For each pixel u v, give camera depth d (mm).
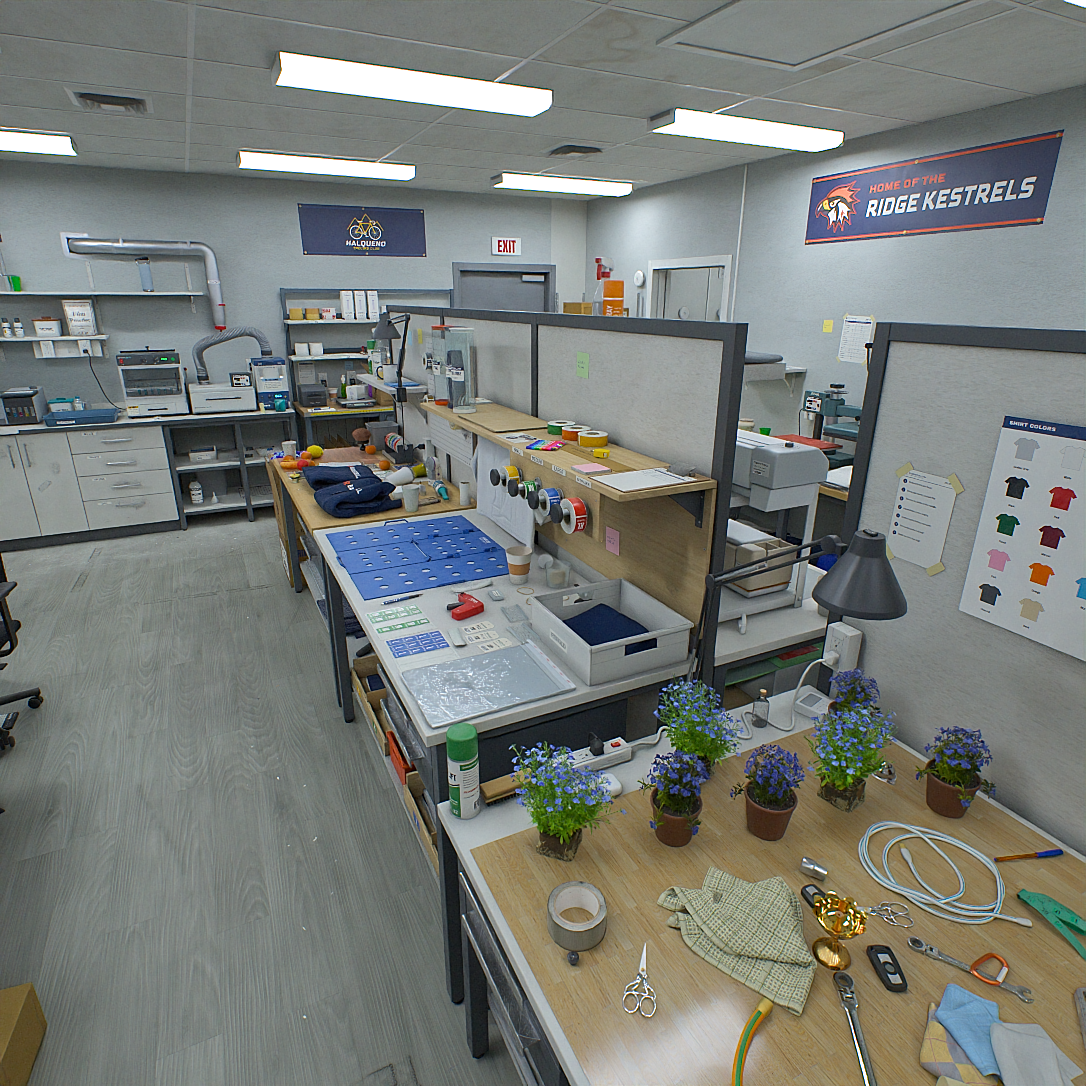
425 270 6361
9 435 4829
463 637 1922
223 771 2749
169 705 3189
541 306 7068
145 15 2326
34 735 2969
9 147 4102
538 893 1269
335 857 2331
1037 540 1353
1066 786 1386
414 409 3943
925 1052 983
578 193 6360
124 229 5276
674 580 1846
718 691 1916
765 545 2106
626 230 6322
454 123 3778
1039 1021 1048
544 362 2389
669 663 1781
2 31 2472
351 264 6065
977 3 2174
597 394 2103
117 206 5213
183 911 2125
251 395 5546
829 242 4380
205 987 1892
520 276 6870
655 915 1225
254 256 5716
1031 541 1363
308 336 6093
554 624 1810
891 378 1598
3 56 2732
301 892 2194
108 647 3710
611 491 1555
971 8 2249
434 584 2263
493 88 3047
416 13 2302
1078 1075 972
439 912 2124
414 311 3634
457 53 2683
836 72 2896
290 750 2877
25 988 1720
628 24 2390
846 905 1150
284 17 2339
